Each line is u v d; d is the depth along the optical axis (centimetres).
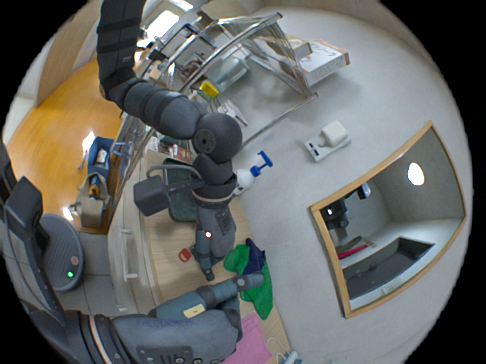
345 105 36.5
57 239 35.1
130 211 31.7
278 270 43.7
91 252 62.7
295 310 36.4
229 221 22.8
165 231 26.8
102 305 48.8
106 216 84.5
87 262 56.7
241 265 33.8
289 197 46.4
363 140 32.6
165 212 29.0
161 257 23.3
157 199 10.1
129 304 31.3
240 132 16.1
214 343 6.8
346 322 24.4
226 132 14.5
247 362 18.6
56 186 52.6
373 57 24.0
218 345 6.9
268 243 48.0
